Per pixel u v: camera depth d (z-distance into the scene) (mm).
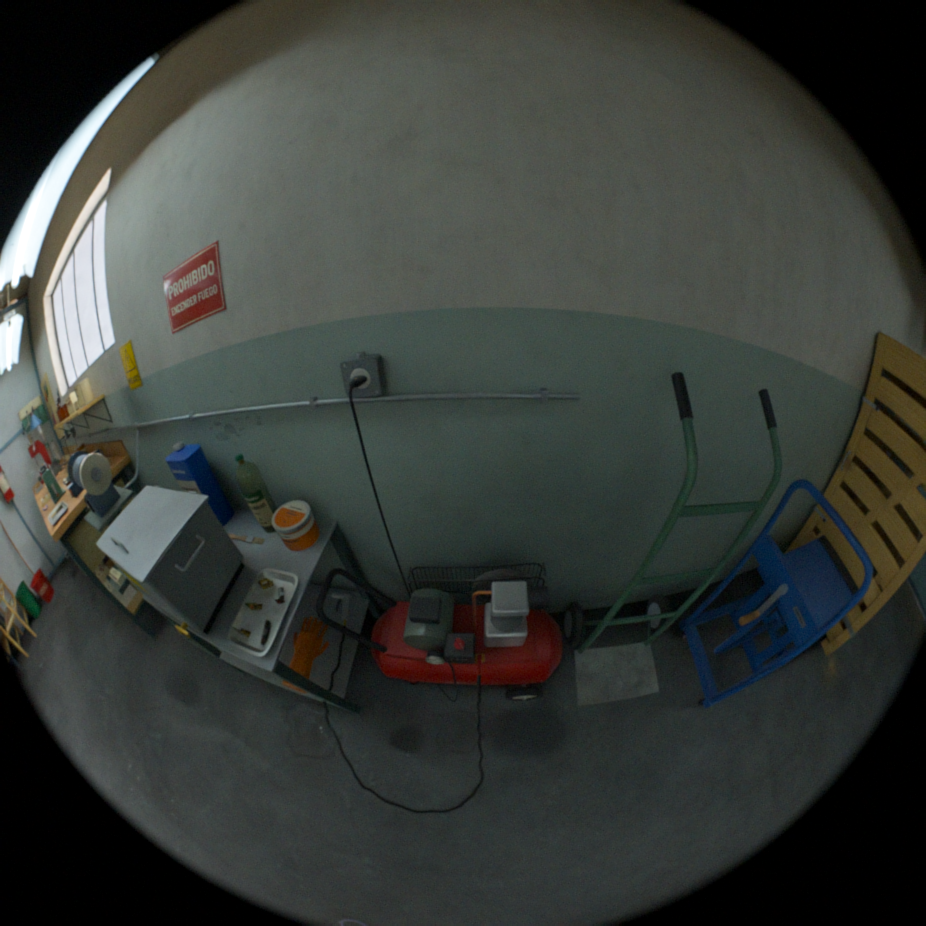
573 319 538
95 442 848
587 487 770
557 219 429
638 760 501
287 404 653
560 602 1124
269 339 581
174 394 664
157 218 329
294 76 177
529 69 212
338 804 410
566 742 655
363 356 582
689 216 364
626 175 346
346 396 660
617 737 620
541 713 781
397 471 772
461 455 733
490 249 476
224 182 335
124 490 619
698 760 381
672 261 434
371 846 262
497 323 557
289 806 335
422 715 801
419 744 692
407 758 636
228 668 817
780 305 405
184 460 650
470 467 752
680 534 879
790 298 381
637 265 456
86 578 809
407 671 738
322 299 535
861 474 440
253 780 382
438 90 265
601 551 924
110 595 566
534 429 683
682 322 505
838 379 440
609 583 1044
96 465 435
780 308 410
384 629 798
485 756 646
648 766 461
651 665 848
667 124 232
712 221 352
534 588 648
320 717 739
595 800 403
